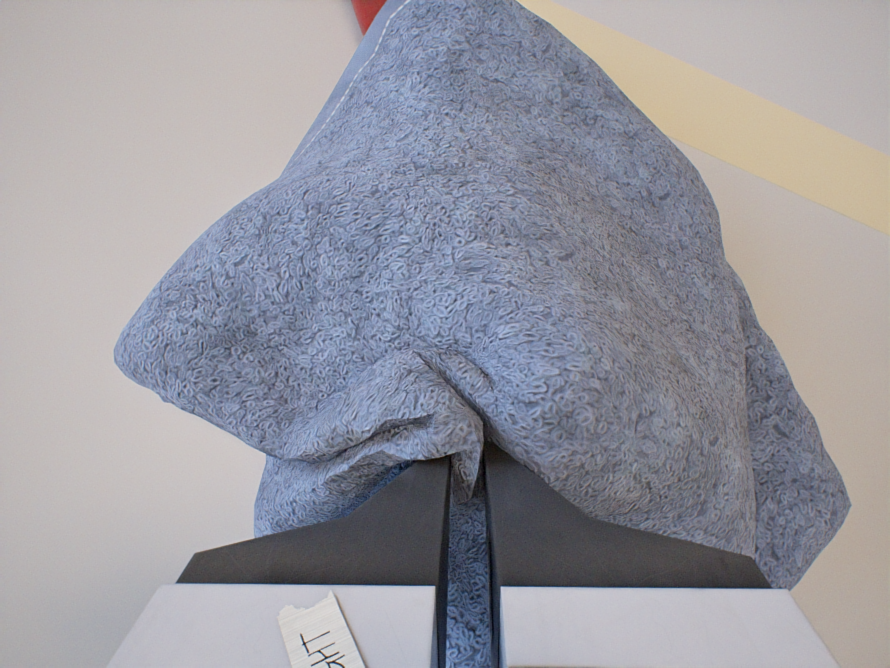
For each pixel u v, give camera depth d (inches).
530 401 4.48
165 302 5.80
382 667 2.32
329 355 5.67
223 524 6.69
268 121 7.67
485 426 5.08
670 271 6.37
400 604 2.63
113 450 6.69
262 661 2.36
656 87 8.51
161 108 7.52
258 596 2.69
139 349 5.69
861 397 8.01
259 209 5.87
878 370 8.12
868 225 8.54
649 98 8.46
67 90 7.41
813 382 7.96
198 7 7.84
